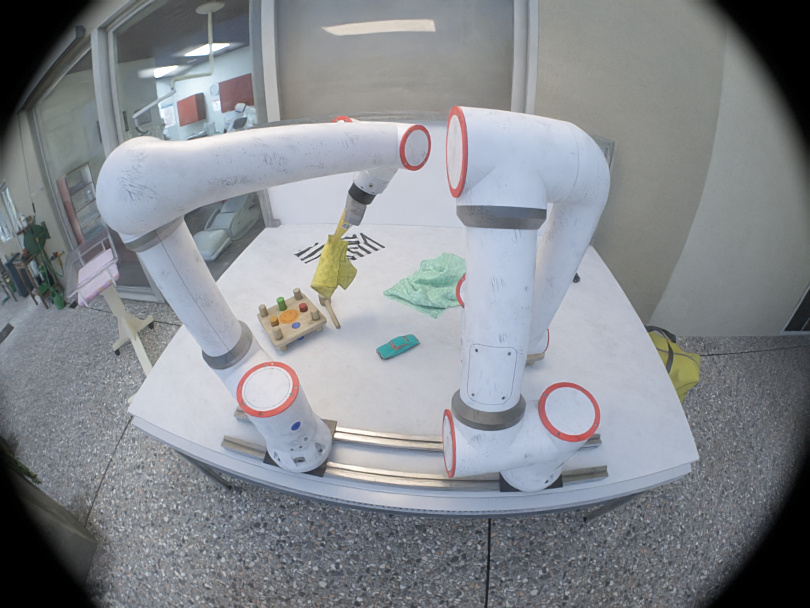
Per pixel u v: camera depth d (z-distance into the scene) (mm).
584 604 617
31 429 880
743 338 1653
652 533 780
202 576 705
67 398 1235
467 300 387
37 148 1110
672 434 565
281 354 852
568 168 297
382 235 1405
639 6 579
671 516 808
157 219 229
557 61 918
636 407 660
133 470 1024
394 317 976
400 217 1467
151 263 332
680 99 821
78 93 1377
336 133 349
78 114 1525
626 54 787
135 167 187
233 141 256
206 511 976
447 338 903
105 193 185
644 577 612
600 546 826
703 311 1597
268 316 905
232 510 1011
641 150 1076
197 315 416
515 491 511
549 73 965
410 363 832
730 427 1059
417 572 866
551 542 904
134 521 795
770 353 1418
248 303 1034
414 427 680
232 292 1087
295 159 314
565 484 524
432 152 1247
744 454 861
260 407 440
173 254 347
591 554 808
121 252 2734
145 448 1154
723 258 1292
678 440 544
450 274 1058
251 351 529
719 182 1006
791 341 1443
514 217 311
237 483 1125
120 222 209
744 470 780
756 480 677
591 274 1169
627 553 750
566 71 939
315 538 969
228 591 685
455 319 966
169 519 882
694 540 636
